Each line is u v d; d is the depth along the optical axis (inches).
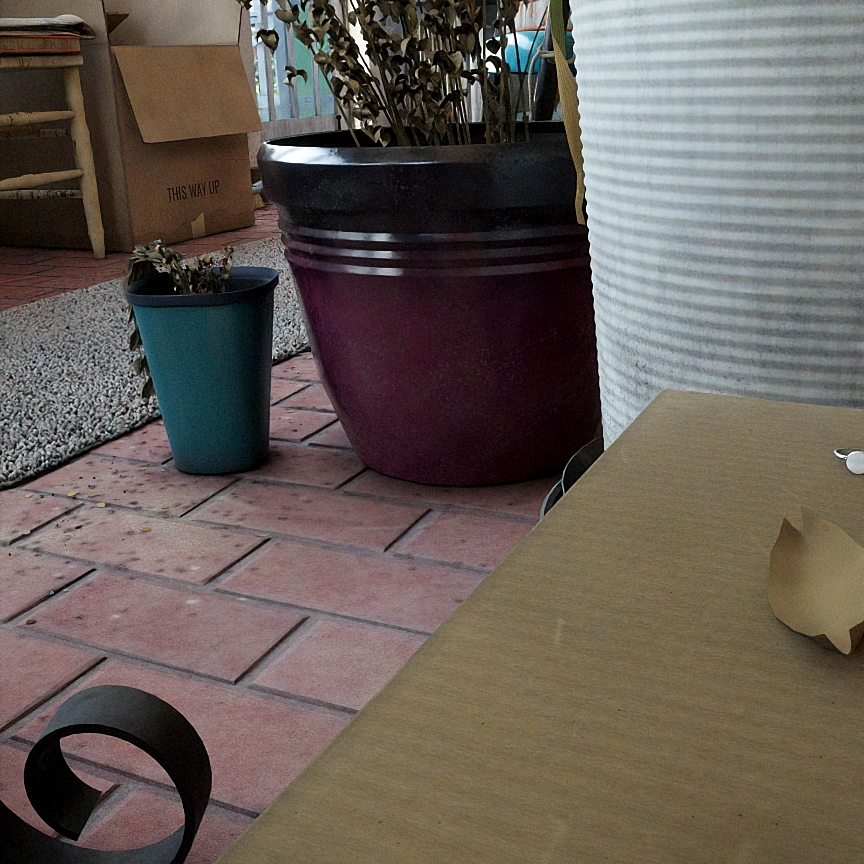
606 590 11.30
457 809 8.04
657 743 8.71
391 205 33.26
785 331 20.24
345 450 43.85
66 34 85.92
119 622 30.39
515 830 7.79
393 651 28.27
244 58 151.54
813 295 19.73
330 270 36.02
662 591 11.21
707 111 19.57
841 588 10.57
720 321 20.96
